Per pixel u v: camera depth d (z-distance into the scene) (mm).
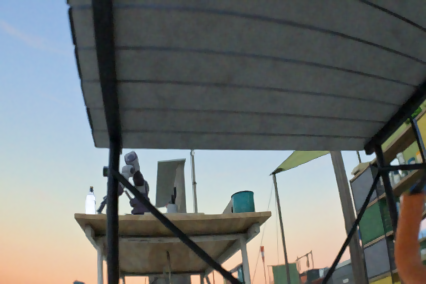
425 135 1942
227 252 1433
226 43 384
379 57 423
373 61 430
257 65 425
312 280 6596
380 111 559
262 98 490
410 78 471
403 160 2282
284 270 11912
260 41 386
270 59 418
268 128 570
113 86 393
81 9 305
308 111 535
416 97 506
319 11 347
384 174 613
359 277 768
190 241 453
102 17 297
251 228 1109
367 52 413
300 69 439
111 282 404
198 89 455
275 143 620
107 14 296
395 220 566
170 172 2805
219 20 351
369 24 365
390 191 593
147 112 487
